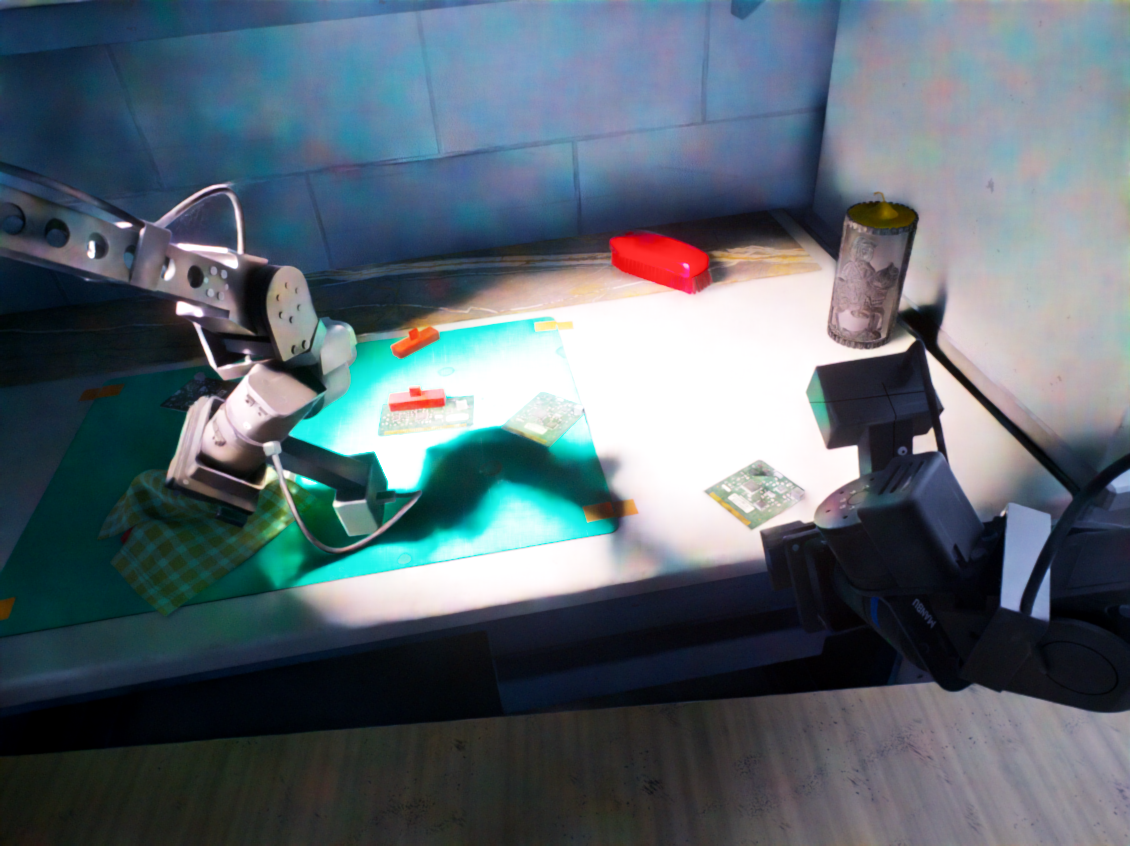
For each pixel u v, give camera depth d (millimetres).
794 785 545
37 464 884
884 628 448
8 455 901
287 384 644
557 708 1540
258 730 1548
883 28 995
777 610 921
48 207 423
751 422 854
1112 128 675
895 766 550
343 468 710
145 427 923
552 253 1212
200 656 665
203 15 775
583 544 728
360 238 1215
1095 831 507
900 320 1063
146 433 913
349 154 1135
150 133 1075
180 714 1589
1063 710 575
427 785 563
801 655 990
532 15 1064
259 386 620
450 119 1129
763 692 1537
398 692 1594
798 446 817
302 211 1174
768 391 897
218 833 546
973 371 921
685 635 902
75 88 1027
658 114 1174
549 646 893
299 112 1090
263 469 691
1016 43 771
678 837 523
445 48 1071
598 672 886
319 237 1203
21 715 1470
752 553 708
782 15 1118
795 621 907
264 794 566
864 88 1062
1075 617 356
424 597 691
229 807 560
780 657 985
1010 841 506
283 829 545
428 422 889
